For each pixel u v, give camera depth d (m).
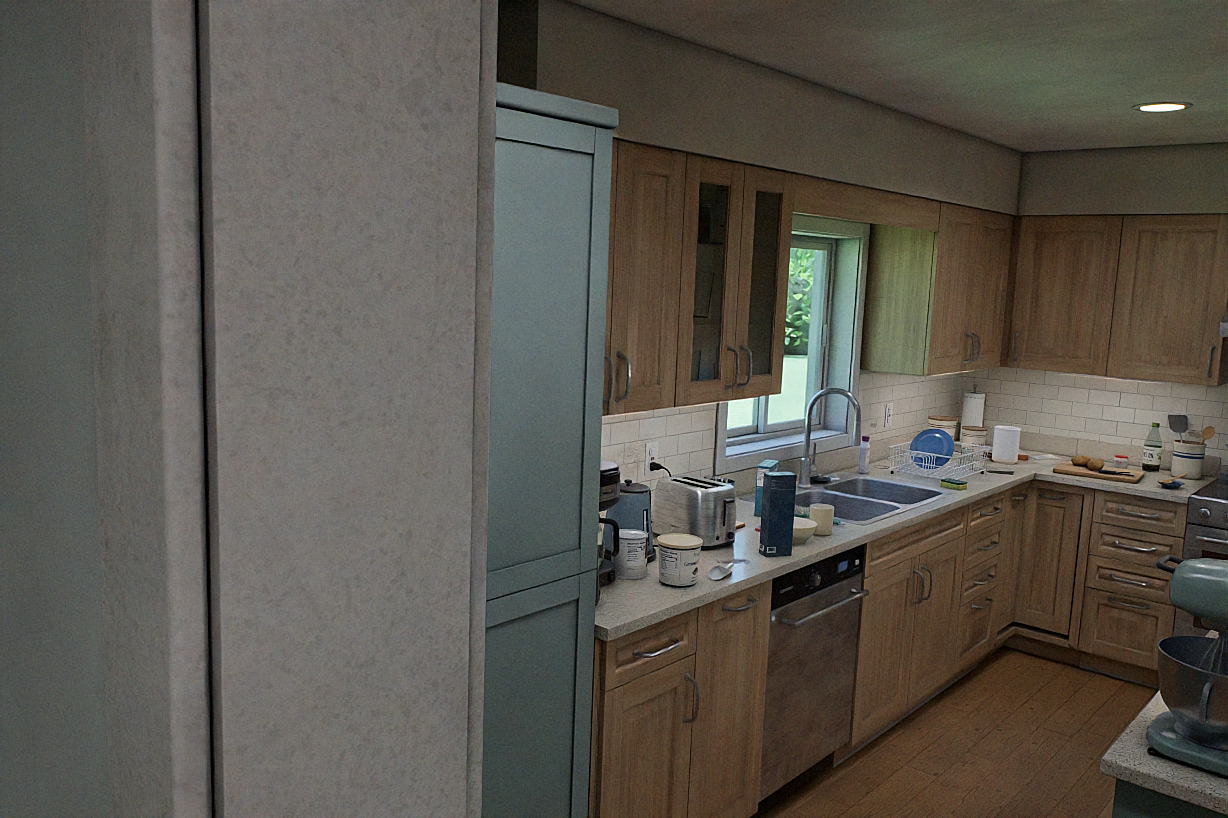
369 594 0.412
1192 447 4.603
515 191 2.053
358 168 0.383
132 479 0.366
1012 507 4.635
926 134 4.043
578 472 2.307
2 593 0.527
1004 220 4.834
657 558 3.009
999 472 4.597
